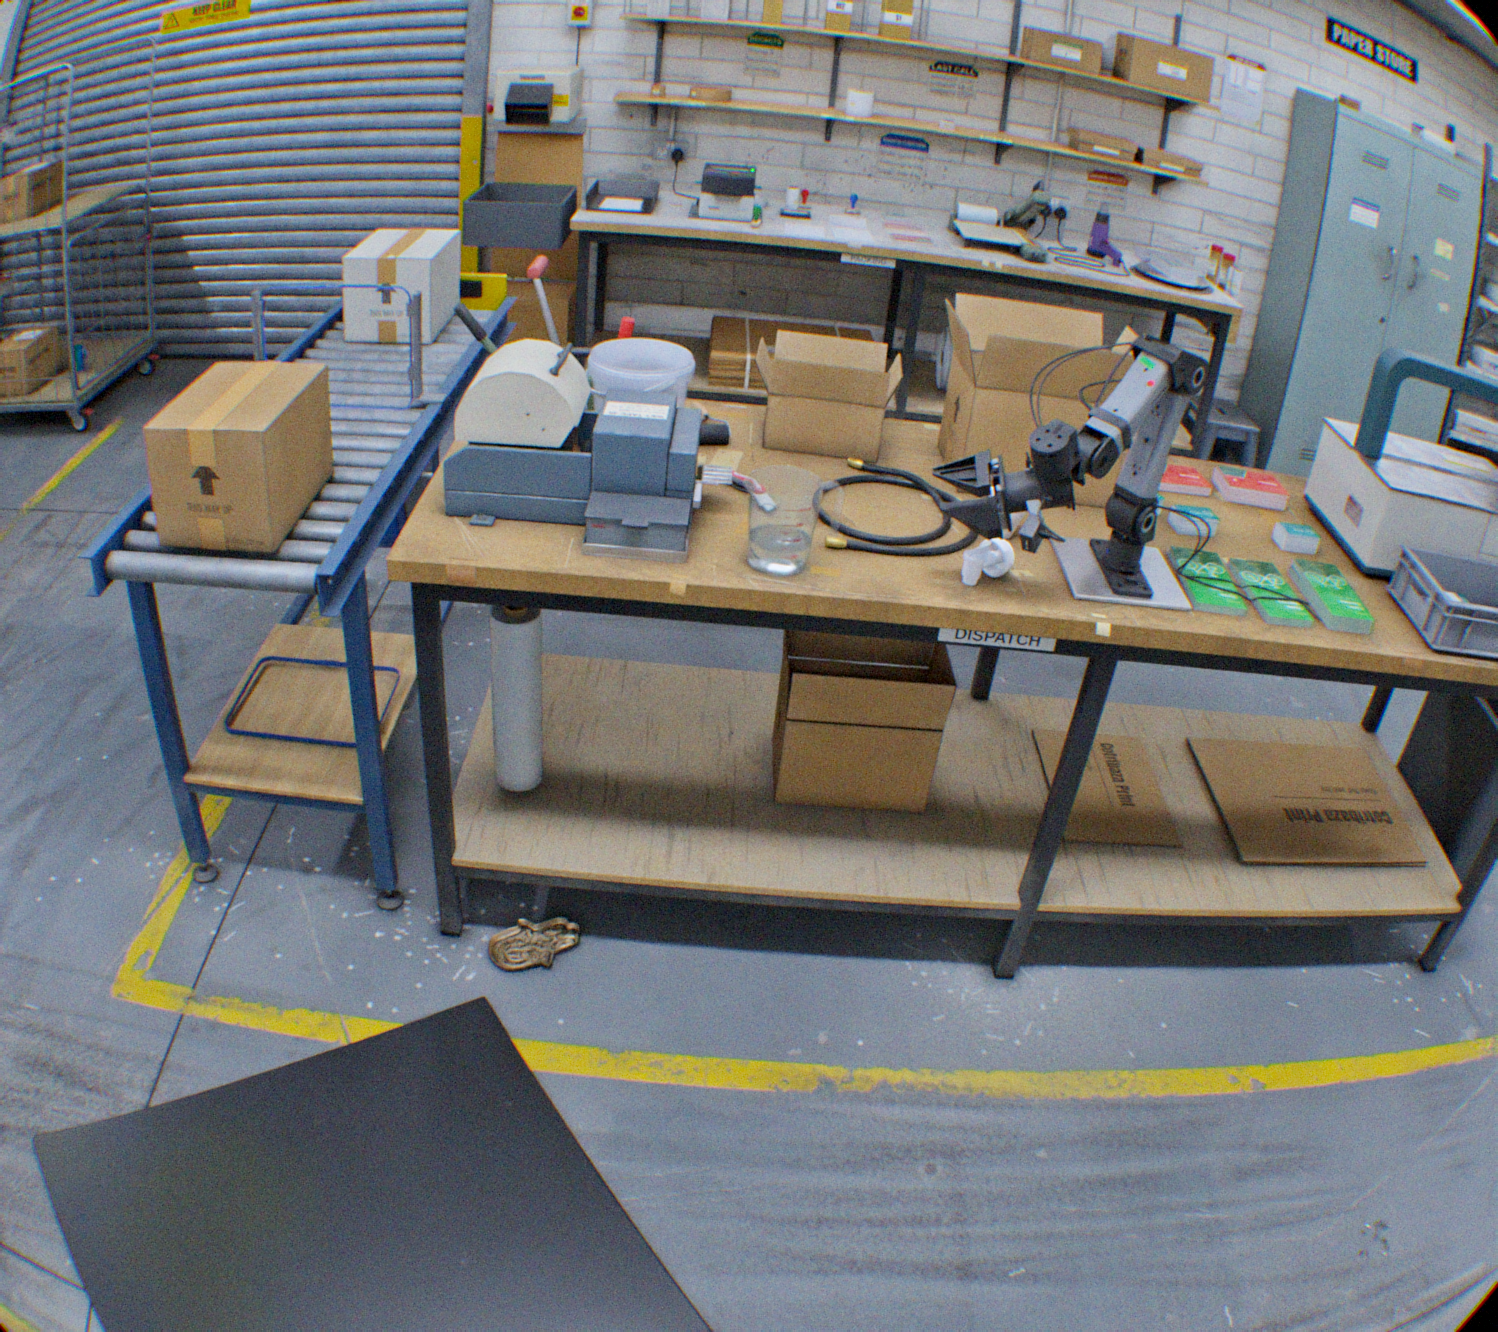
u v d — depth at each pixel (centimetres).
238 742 231.5
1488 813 238.1
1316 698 338.4
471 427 188.0
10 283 431.6
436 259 268.4
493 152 459.3
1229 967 240.7
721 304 496.2
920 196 466.5
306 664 257.1
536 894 245.5
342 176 458.0
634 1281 170.0
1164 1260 177.4
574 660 281.0
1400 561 201.9
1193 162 427.0
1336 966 241.1
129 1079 188.9
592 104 447.8
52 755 262.9
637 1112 201.4
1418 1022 224.9
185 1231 162.3
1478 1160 186.4
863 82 440.1
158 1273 153.1
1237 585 199.0
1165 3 408.1
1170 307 417.1
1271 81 421.9
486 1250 171.5
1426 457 218.9
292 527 191.5
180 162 449.4
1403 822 250.1
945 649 238.4
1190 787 259.1
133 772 262.2
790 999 227.5
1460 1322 141.4
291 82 432.3
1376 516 204.9
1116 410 174.1
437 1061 203.5
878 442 226.8
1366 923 228.5
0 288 386.2
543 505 193.9
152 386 474.2
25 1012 195.5
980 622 185.5
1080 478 170.8
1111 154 428.6
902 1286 174.2
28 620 311.9
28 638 304.1
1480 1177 181.7
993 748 265.9
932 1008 227.9
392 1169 182.3
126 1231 158.4
